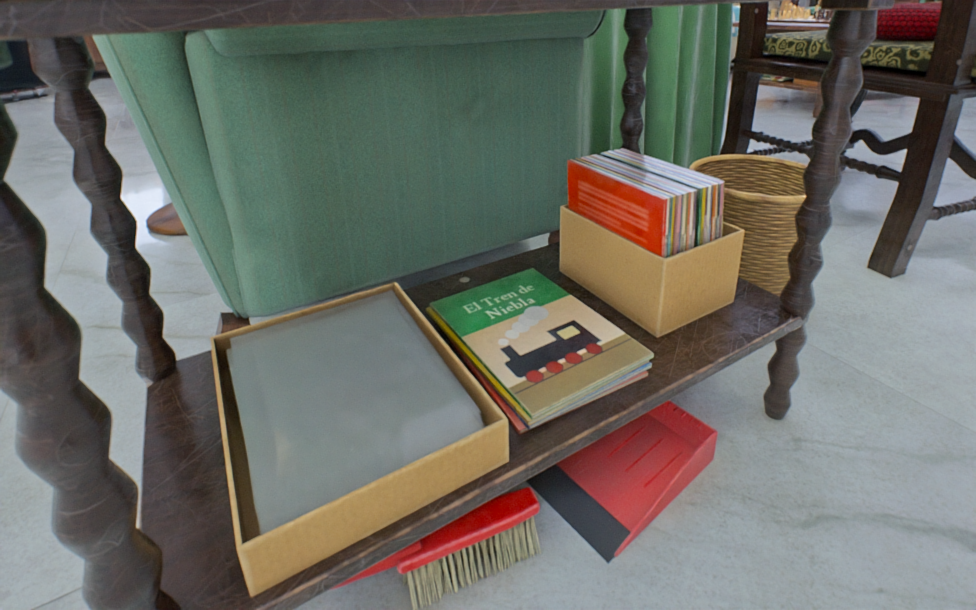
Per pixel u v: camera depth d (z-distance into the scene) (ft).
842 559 1.894
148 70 2.150
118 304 3.612
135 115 2.246
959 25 3.163
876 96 9.554
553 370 1.885
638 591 1.811
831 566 1.872
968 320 3.205
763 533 1.991
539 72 3.087
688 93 4.822
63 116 1.627
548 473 2.243
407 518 1.451
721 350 2.087
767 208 2.839
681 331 2.209
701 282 2.224
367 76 2.567
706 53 4.846
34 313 0.848
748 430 2.454
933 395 2.632
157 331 1.958
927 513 2.050
